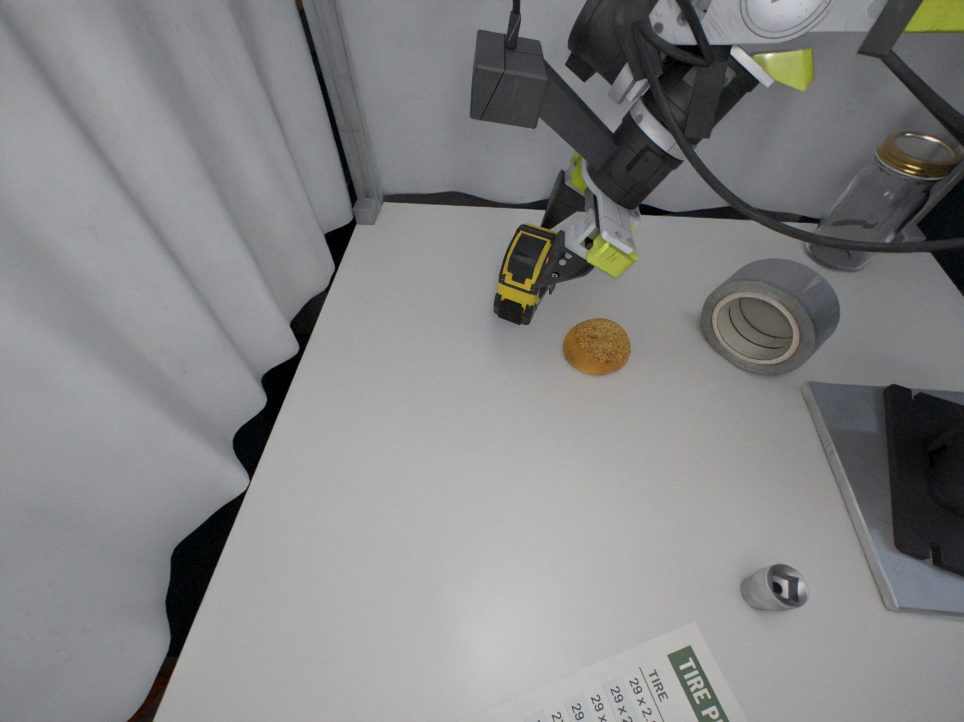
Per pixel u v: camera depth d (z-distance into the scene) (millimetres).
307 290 542
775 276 415
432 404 463
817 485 410
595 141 318
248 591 361
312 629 345
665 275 574
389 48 528
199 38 337
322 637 342
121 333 306
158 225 322
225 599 358
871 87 504
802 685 323
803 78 258
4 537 234
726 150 582
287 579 366
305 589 362
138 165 298
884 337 512
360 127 553
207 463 358
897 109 512
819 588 360
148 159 300
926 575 353
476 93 273
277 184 445
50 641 249
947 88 492
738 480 413
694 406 460
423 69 545
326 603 356
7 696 235
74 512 284
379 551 379
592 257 321
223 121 376
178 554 727
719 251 601
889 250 220
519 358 497
